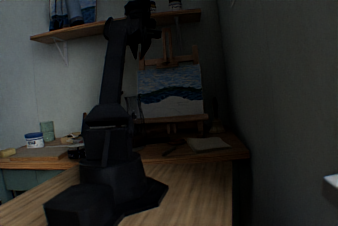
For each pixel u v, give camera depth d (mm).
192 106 1204
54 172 975
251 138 889
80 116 1526
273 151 626
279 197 577
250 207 942
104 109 535
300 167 444
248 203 983
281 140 558
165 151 927
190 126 1225
